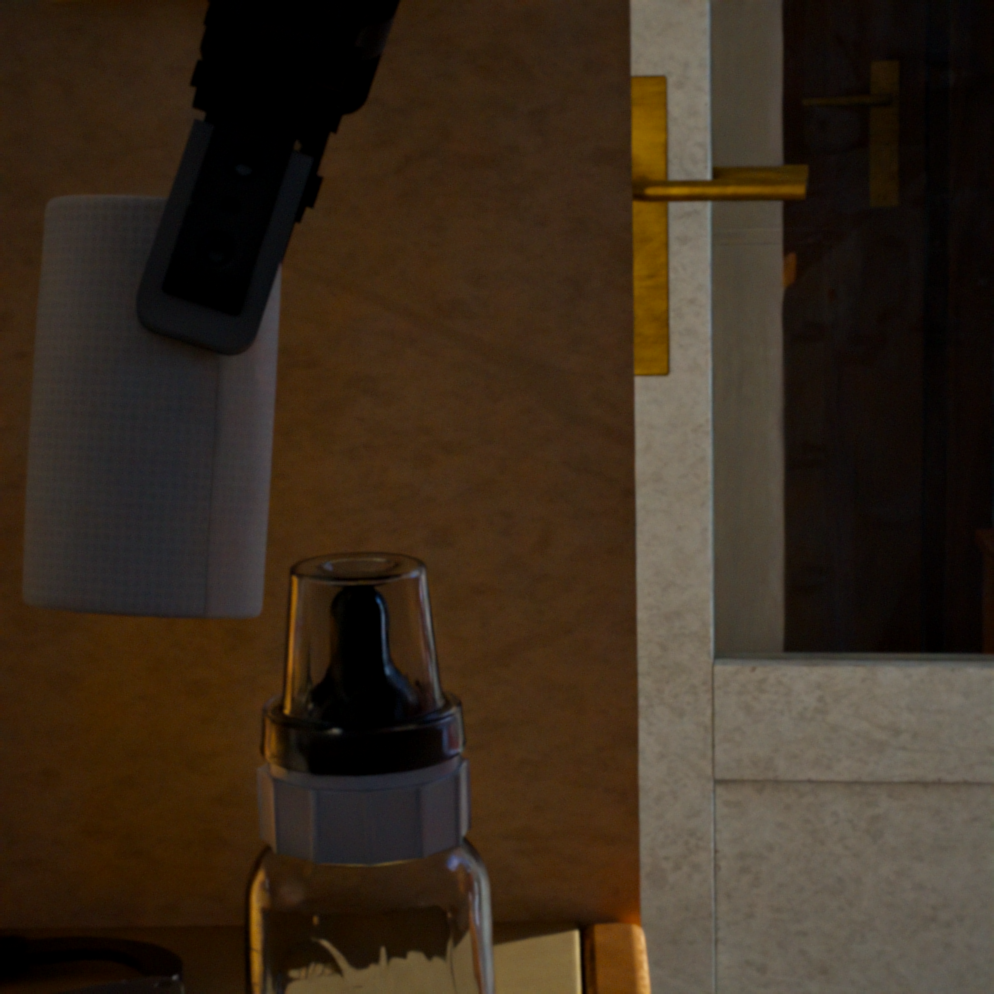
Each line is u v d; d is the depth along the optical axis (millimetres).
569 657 931
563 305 909
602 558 925
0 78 899
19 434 920
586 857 943
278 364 914
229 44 470
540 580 926
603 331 911
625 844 942
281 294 910
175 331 486
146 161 903
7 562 928
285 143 484
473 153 901
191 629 931
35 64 898
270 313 510
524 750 937
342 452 919
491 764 938
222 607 502
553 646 930
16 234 908
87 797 942
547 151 900
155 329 488
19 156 903
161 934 940
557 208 904
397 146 901
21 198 906
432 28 894
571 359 913
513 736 936
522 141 900
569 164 901
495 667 932
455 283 909
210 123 490
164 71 898
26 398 918
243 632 931
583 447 918
